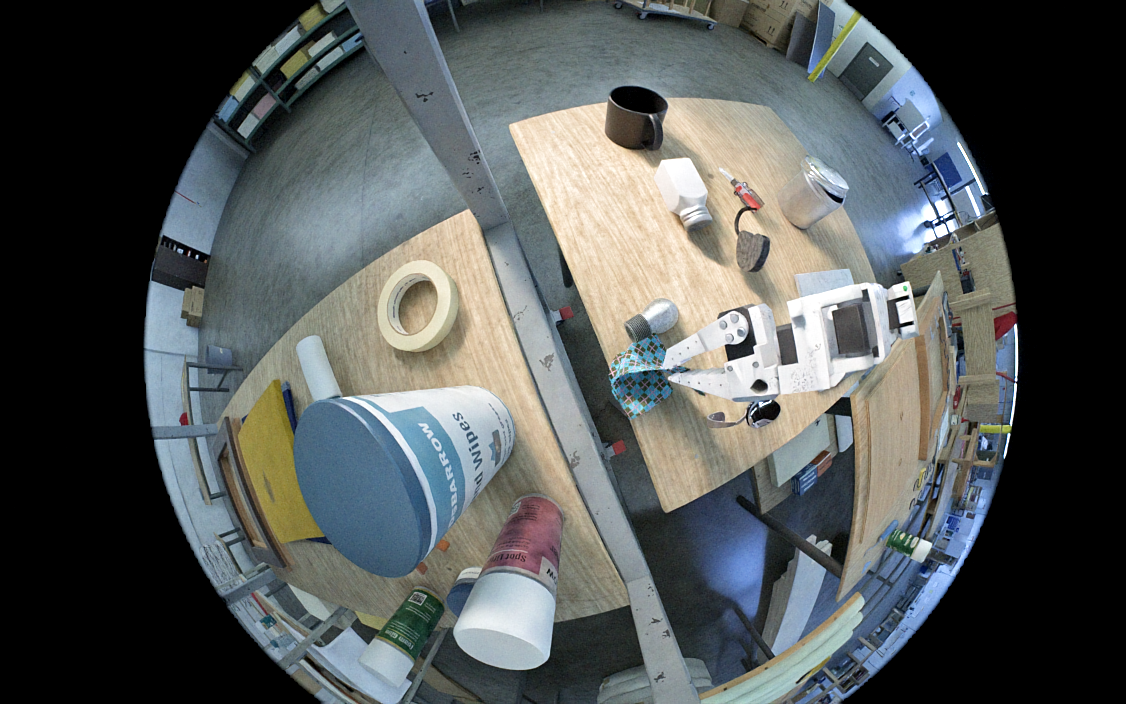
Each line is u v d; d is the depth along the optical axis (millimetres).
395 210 1163
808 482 778
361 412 100
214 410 981
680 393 310
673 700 79
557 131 339
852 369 108
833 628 228
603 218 326
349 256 1139
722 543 1044
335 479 91
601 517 307
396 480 93
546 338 325
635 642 973
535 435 303
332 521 88
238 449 244
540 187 329
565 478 299
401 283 295
